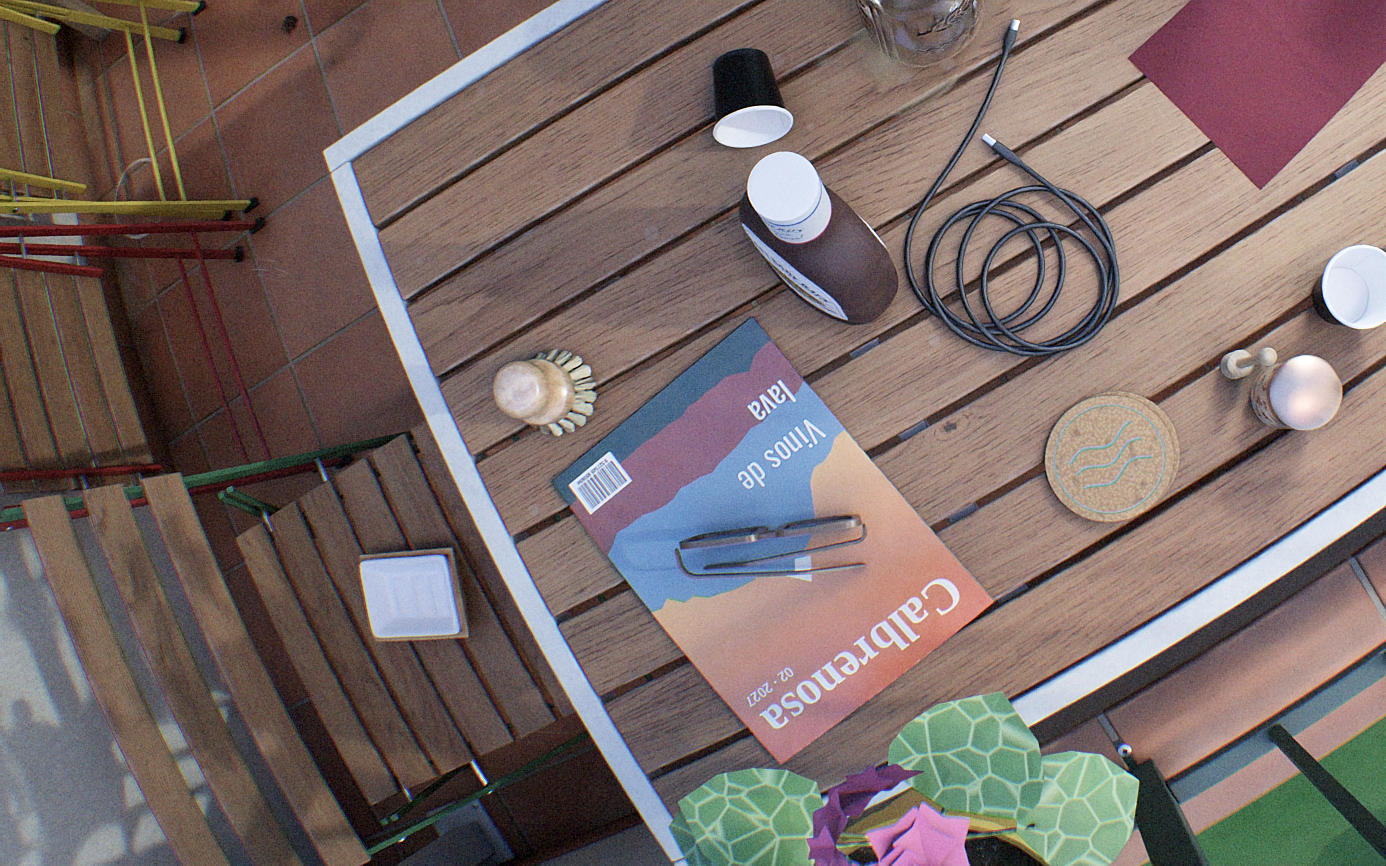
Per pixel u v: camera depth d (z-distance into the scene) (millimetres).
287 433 1503
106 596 1141
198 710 745
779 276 803
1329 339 815
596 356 817
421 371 814
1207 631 922
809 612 764
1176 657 896
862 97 867
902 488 791
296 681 1398
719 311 826
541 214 846
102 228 1268
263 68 1661
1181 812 716
